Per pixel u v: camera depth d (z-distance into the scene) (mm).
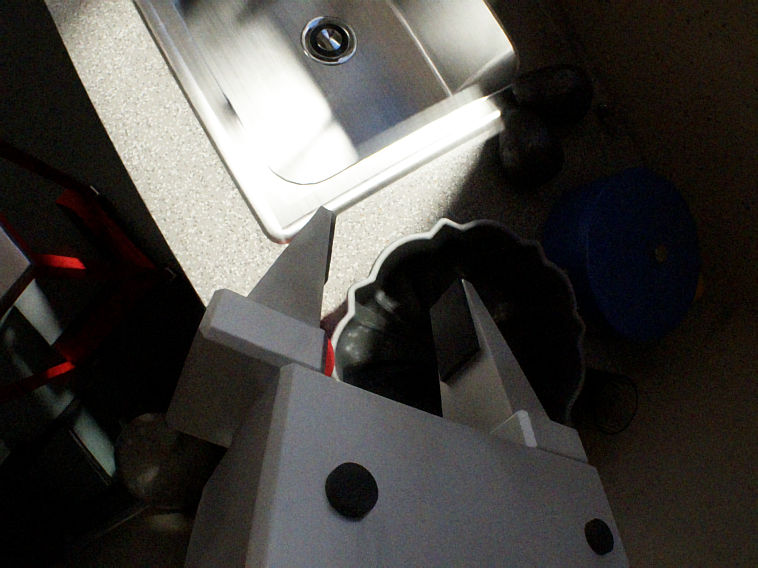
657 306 421
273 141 581
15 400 1113
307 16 588
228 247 408
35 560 737
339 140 602
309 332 71
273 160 582
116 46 377
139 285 1007
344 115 603
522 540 51
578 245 411
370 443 51
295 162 588
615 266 406
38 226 856
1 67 1074
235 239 410
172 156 394
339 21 597
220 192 406
